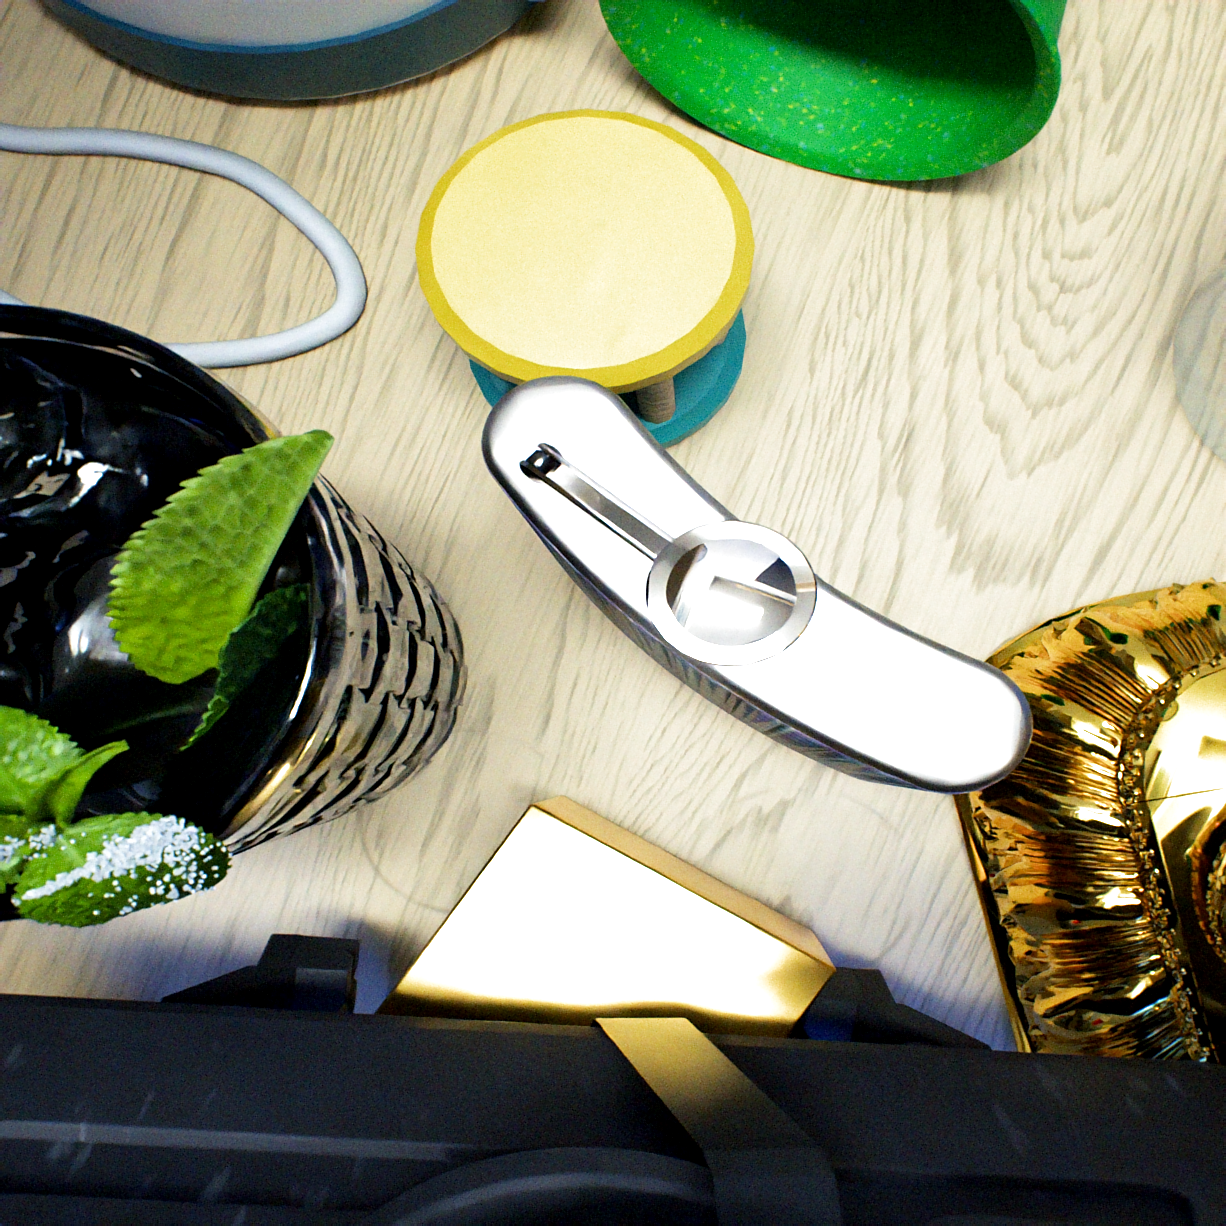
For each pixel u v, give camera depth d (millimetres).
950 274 333
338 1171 198
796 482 330
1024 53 307
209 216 341
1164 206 333
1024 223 333
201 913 327
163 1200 189
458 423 335
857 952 321
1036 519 328
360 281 334
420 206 340
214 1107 206
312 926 326
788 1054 233
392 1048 225
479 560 332
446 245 266
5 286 342
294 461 169
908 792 323
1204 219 332
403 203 340
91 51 346
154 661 184
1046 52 275
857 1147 209
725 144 338
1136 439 328
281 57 315
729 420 332
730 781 325
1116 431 329
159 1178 193
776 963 264
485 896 268
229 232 341
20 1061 214
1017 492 328
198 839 173
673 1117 213
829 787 324
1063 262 332
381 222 340
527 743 328
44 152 341
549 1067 224
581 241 265
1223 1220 198
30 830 166
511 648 330
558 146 267
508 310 265
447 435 335
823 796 324
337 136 342
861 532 329
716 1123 191
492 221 266
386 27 312
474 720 329
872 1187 204
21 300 337
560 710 328
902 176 328
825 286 334
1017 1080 231
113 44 326
